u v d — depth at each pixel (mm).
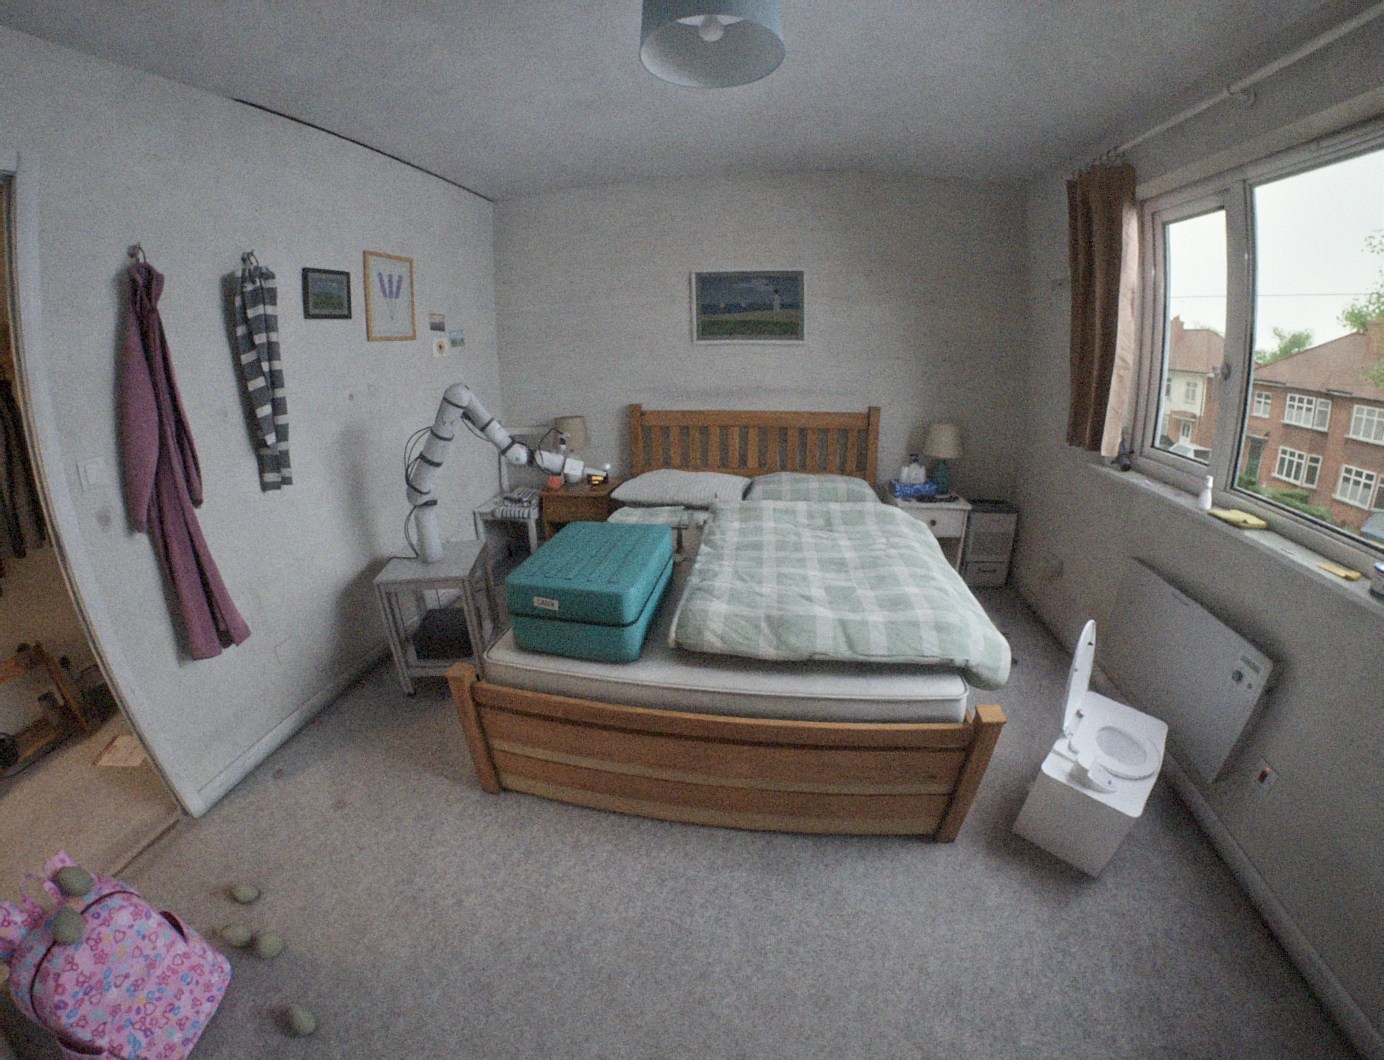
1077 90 1128
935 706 1096
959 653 1131
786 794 1189
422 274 2256
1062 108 1281
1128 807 843
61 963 290
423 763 1491
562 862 1165
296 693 1581
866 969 824
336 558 1844
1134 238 1338
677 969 869
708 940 944
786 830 1240
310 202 1480
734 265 2669
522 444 1789
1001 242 2324
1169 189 1197
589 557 1420
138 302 841
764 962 877
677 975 854
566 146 2070
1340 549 661
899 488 2561
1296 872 519
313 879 967
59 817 785
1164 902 731
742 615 1288
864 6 984
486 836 1229
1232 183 887
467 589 1759
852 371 2722
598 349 2955
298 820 1151
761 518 1979
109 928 395
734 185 2528
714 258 2677
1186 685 1073
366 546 2027
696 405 2948
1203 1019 426
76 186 613
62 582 1263
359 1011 653
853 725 1101
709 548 1774
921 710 1103
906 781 1114
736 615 1288
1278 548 800
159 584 1048
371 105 1353
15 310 556
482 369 2919
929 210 2362
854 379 2733
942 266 2444
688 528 2284
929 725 1069
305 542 1676
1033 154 1754
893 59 1247
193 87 838
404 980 760
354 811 1238
